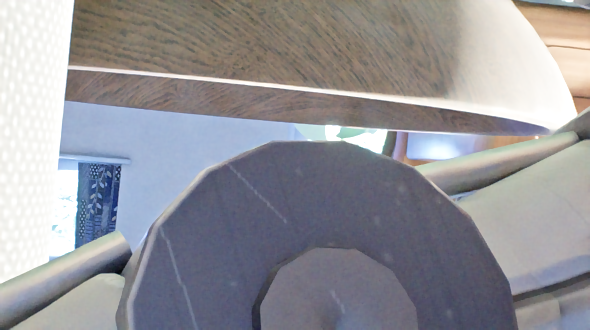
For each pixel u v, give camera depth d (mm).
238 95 471
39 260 171
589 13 488
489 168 54
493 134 401
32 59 160
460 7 272
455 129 421
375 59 245
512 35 284
